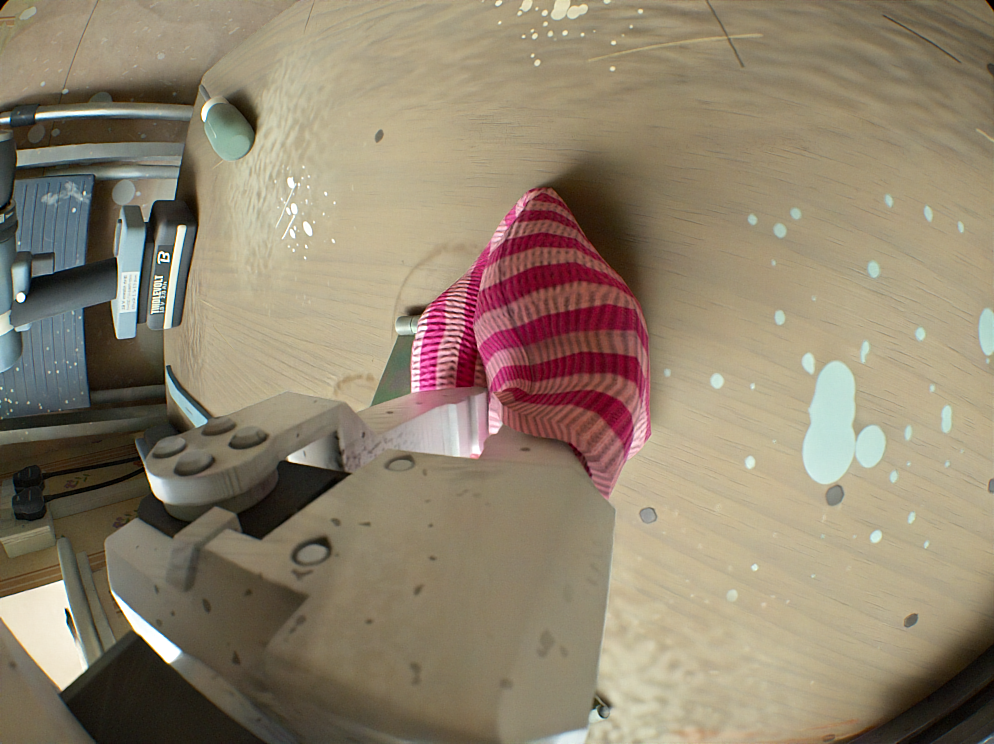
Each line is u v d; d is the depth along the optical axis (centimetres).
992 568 5.4
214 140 21.3
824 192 8.2
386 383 15.2
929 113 5.4
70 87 27.1
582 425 7.3
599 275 9.1
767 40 7.7
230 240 25.8
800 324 9.3
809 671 9.4
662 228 11.0
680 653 12.1
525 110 12.6
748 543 10.7
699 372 11.0
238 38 47.3
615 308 8.5
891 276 7.5
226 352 27.8
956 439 6.6
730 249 10.0
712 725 11.5
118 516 39.3
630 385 7.8
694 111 9.7
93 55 27.4
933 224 6.3
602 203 11.8
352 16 16.6
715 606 11.4
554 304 9.1
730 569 11.0
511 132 13.0
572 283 8.9
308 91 19.2
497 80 12.9
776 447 10.0
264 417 6.5
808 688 9.4
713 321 10.6
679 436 11.6
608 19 10.2
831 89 7.1
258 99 22.7
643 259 11.4
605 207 11.8
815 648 9.3
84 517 35.8
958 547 6.4
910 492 7.6
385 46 15.6
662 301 11.3
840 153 7.6
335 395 20.1
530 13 11.6
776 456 10.0
